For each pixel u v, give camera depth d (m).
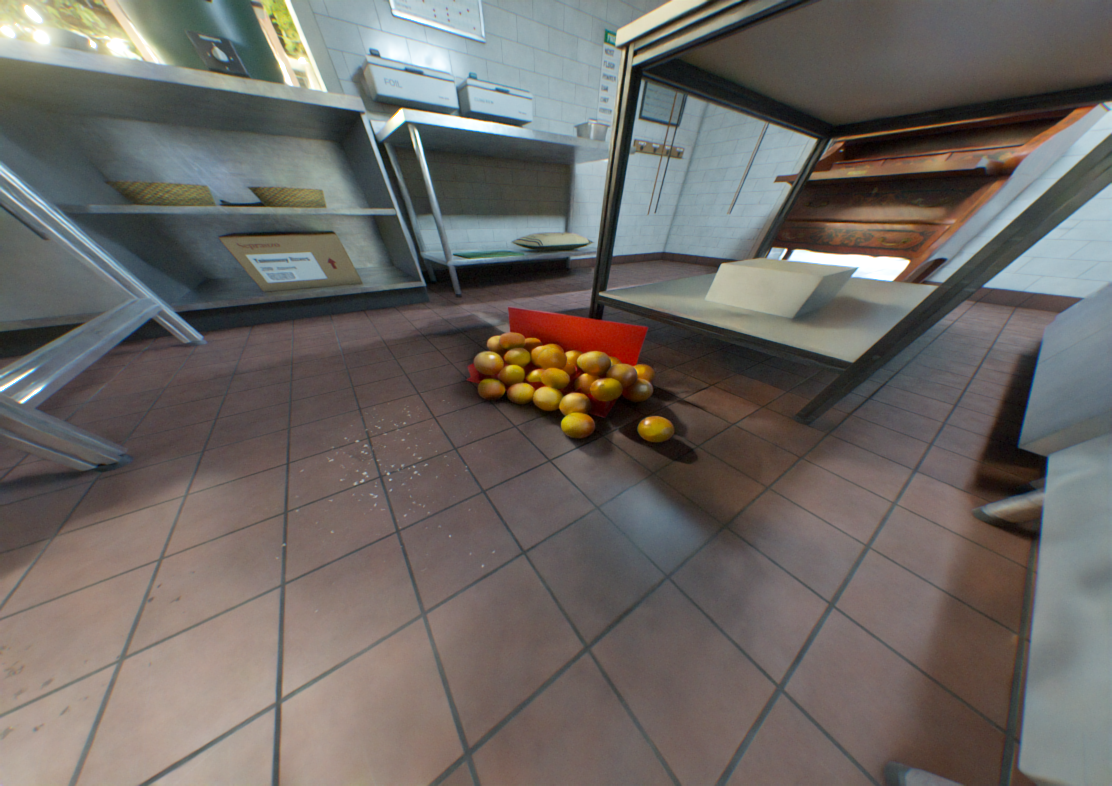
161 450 0.591
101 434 0.632
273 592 0.373
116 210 0.866
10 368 0.499
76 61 0.685
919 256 1.423
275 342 1.083
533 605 0.362
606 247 0.879
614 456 0.586
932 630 0.343
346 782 0.249
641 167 2.280
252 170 1.314
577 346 0.868
